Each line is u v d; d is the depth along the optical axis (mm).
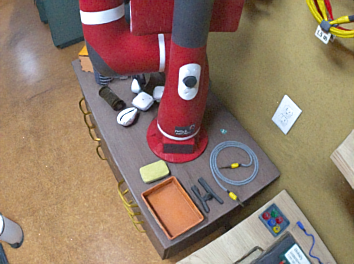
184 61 511
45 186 1485
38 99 1949
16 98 1943
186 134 701
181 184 726
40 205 1397
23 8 3303
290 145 688
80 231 1339
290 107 624
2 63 2276
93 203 1463
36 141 1690
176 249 954
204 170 759
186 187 721
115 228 1382
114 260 1258
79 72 990
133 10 432
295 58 539
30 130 1745
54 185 1499
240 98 826
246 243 661
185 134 699
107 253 1279
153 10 440
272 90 669
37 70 2189
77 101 1958
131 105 893
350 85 419
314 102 542
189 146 739
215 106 921
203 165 769
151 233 877
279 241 636
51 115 1851
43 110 1877
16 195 1405
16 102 1913
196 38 463
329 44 426
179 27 449
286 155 721
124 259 1270
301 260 559
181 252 1328
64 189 1493
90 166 1617
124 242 1335
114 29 485
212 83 944
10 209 1332
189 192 712
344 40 383
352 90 419
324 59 458
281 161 755
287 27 513
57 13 2017
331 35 368
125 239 1347
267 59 632
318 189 630
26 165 1557
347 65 405
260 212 724
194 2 391
